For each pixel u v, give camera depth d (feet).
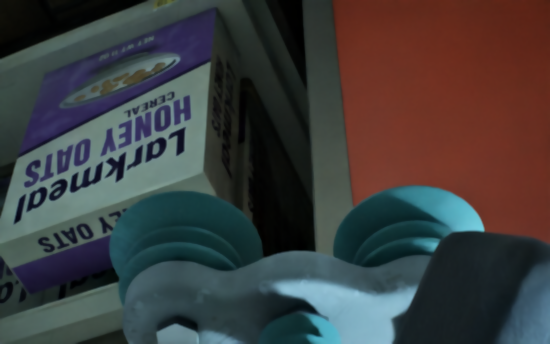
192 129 2.966
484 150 2.075
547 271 0.289
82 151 3.112
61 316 2.760
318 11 2.742
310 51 2.603
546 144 2.017
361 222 0.782
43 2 4.036
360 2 2.705
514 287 0.289
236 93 3.382
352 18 2.658
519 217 1.895
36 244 2.925
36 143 3.259
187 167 2.835
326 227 2.074
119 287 0.767
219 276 0.742
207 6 3.505
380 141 2.226
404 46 2.469
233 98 3.327
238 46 3.587
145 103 3.176
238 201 3.134
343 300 0.724
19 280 2.996
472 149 2.091
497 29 2.378
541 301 0.288
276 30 3.678
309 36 2.661
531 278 0.289
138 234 0.783
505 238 0.307
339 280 0.724
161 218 0.777
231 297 0.727
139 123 3.103
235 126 3.242
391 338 0.743
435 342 0.314
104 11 3.963
